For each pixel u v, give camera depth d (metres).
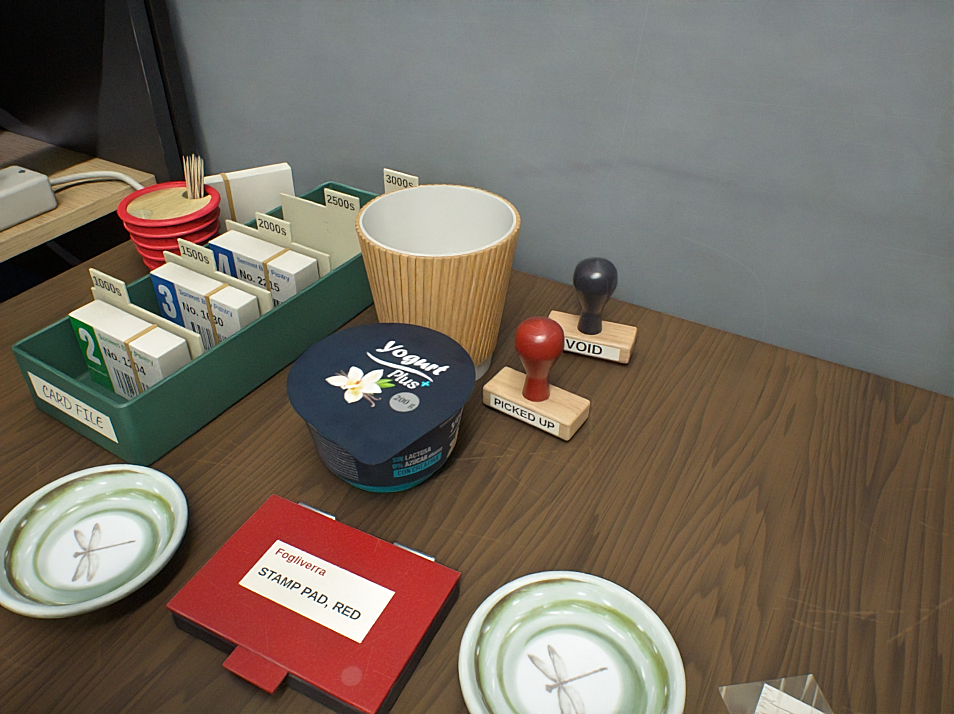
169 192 0.637
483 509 0.428
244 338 0.489
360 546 0.387
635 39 0.524
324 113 0.705
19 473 0.452
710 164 0.541
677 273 0.598
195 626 0.355
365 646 0.341
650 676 0.334
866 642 0.361
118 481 0.423
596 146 0.579
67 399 0.459
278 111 0.734
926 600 0.379
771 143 0.512
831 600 0.379
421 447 0.409
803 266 0.543
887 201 0.493
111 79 0.744
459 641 0.361
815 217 0.521
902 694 0.340
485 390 0.489
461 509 0.428
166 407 0.451
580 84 0.561
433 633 0.359
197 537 0.413
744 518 0.423
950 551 0.404
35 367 0.463
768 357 0.544
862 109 0.474
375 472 0.414
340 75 0.673
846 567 0.396
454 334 0.480
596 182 0.595
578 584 0.363
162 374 0.456
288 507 0.408
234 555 0.382
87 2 0.706
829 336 0.559
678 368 0.534
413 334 0.463
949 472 0.451
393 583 0.368
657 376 0.526
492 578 0.391
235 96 0.754
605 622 0.357
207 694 0.340
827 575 0.392
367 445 0.384
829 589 0.385
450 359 0.443
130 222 0.590
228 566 0.377
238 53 0.723
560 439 0.475
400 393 0.417
